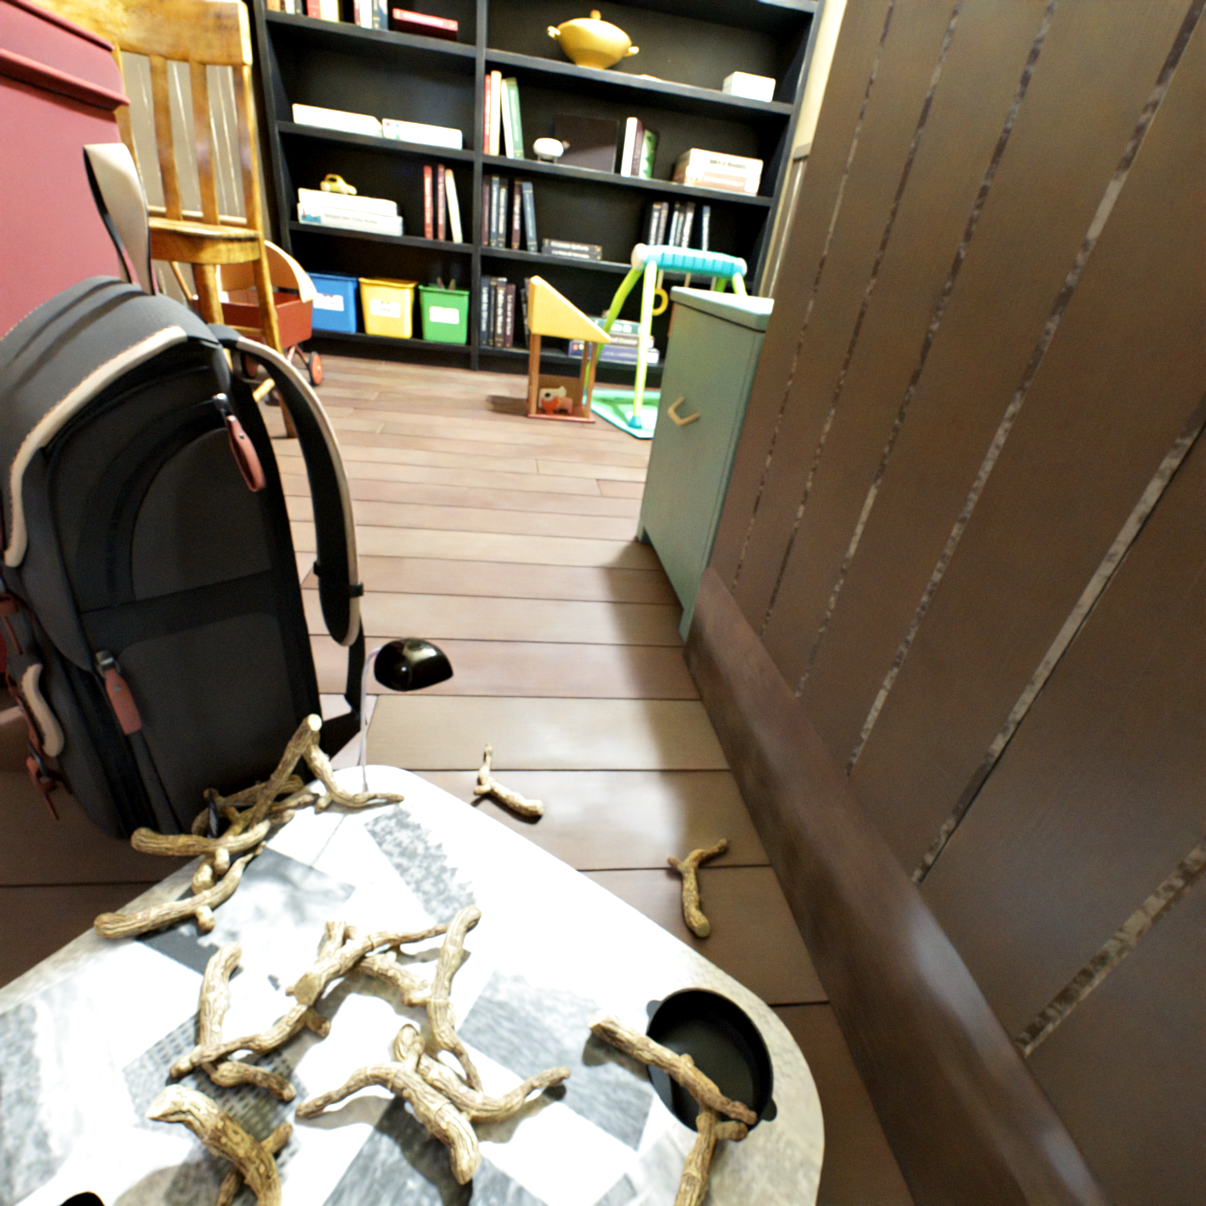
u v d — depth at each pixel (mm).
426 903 459
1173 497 259
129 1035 366
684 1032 428
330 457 466
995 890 340
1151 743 263
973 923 354
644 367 1980
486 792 619
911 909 401
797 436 586
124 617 406
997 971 336
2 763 590
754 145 2549
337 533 504
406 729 694
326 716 698
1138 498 272
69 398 361
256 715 496
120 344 382
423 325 2499
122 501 385
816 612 538
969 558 367
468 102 2372
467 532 1176
